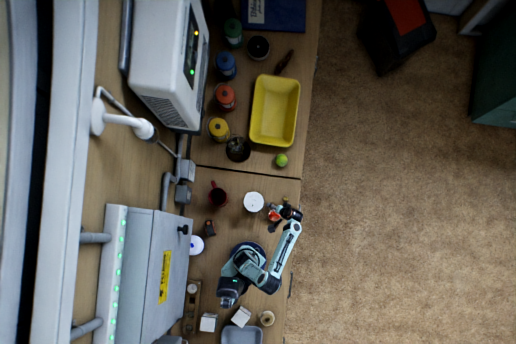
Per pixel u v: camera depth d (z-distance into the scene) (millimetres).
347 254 2955
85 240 882
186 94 1173
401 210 2965
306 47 1990
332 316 2974
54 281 748
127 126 1113
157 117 1299
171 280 1334
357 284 2973
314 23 1986
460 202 2993
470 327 3054
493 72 2628
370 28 2646
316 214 2922
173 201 1730
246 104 1985
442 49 2918
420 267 3000
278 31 1976
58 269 748
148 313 1105
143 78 1029
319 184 2911
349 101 2892
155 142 1383
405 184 2956
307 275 2943
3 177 673
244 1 1943
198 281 1990
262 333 2022
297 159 2019
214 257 2017
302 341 2968
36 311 749
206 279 2020
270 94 1988
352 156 2916
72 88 731
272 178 2015
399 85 2911
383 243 2970
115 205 1023
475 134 2972
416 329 3025
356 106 2898
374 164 2931
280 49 1982
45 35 834
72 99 732
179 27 1033
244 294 2038
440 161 2965
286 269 2046
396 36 2405
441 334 3041
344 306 2976
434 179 2969
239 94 1980
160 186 1505
